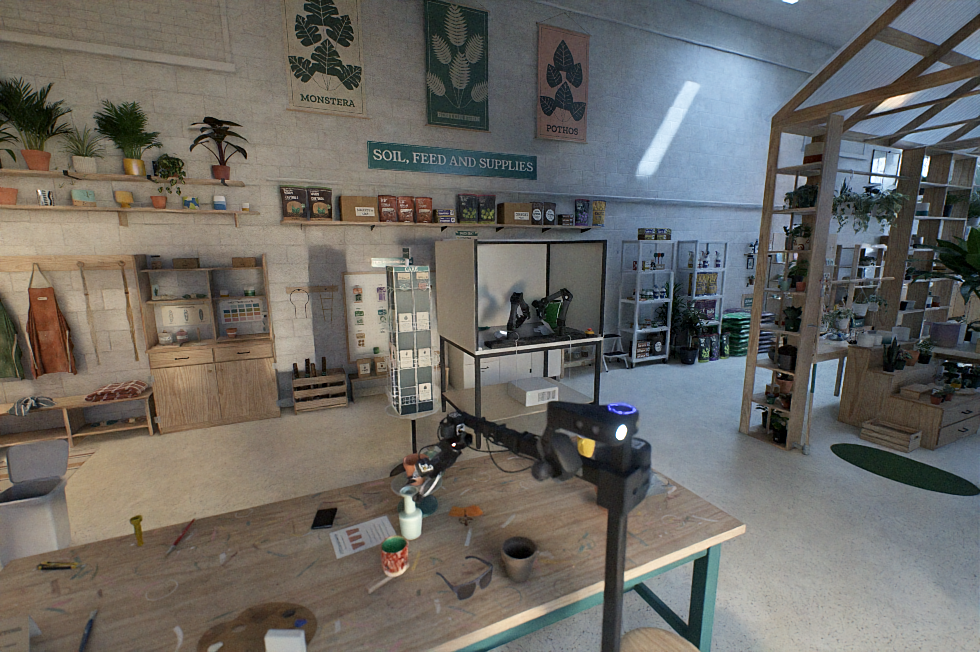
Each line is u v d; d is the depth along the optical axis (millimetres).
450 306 4146
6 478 3400
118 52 3794
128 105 3932
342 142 4710
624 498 971
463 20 4999
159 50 3949
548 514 1660
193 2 3992
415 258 5251
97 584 1327
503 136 5460
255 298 4609
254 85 4298
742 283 7781
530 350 3928
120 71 3872
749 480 3306
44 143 3745
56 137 3770
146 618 1203
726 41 6708
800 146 7822
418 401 3157
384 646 1114
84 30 3724
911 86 2838
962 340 4479
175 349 4089
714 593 1670
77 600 1267
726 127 7002
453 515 1656
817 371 6166
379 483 1887
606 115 6033
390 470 3492
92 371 4139
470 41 5068
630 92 6134
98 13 3743
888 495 3095
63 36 3677
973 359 4362
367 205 4683
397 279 3000
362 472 3464
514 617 1204
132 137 3745
